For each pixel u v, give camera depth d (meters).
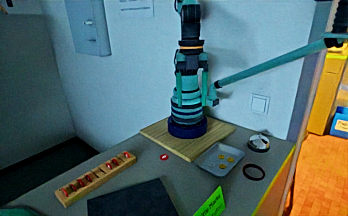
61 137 2.487
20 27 1.918
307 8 0.678
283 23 0.738
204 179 0.696
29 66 2.053
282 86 0.815
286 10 0.718
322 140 2.441
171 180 0.698
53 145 2.439
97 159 0.814
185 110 0.851
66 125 2.496
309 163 2.097
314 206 1.645
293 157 0.905
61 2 1.709
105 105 1.825
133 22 1.235
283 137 0.883
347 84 4.084
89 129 2.259
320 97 2.366
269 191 0.675
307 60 0.728
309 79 0.744
